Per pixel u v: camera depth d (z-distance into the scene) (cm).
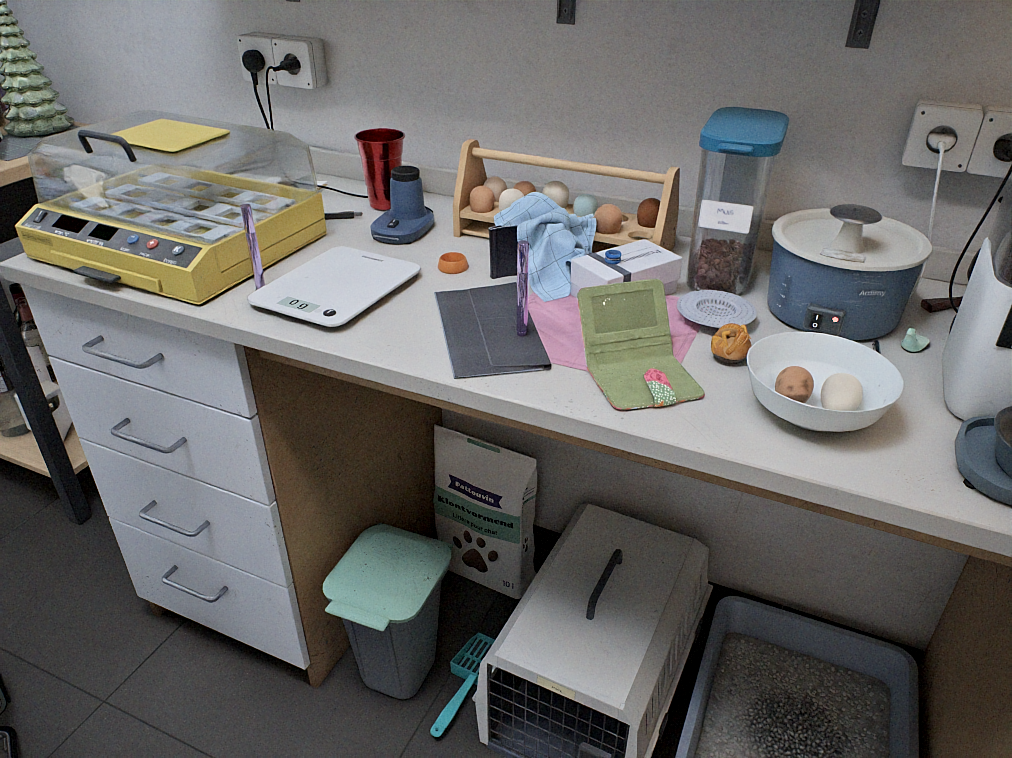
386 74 145.9
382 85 147.4
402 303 113.7
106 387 132.5
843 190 122.5
